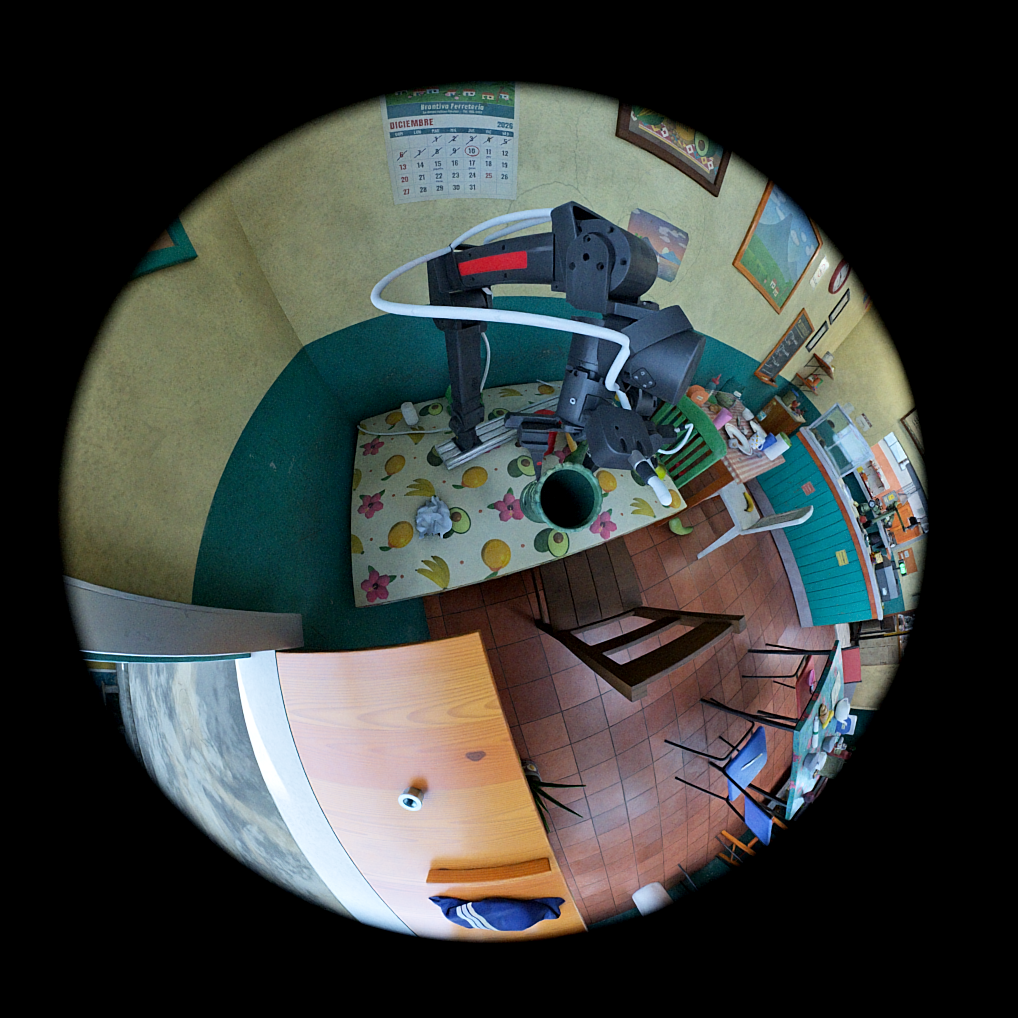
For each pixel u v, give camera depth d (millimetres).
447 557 491
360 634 484
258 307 197
